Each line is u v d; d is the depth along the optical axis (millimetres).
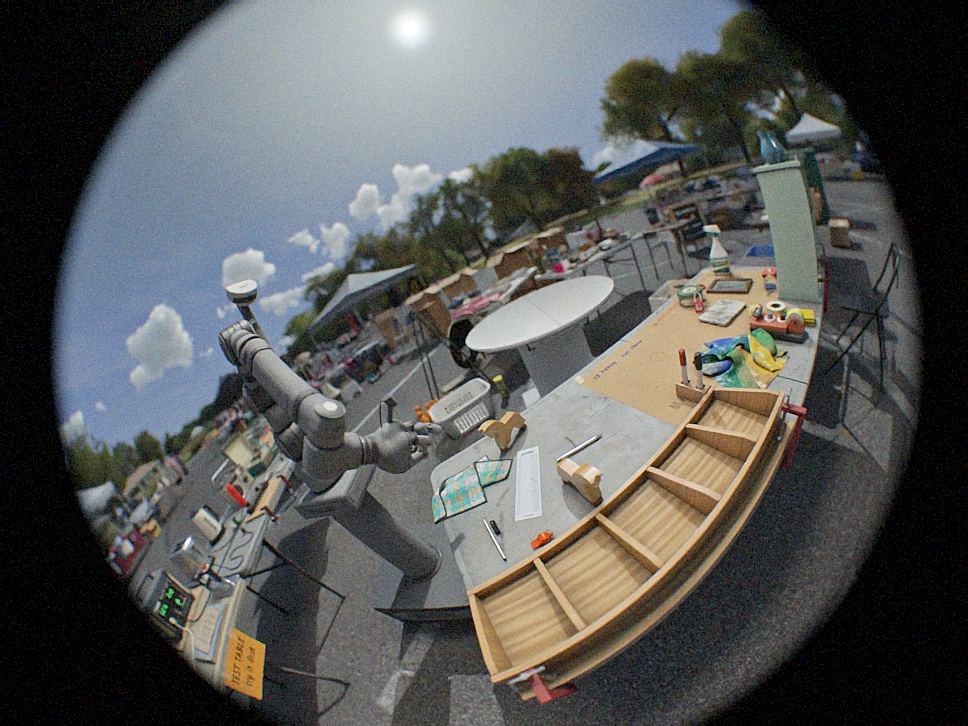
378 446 481
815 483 475
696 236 3490
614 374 870
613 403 748
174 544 1982
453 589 771
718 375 588
